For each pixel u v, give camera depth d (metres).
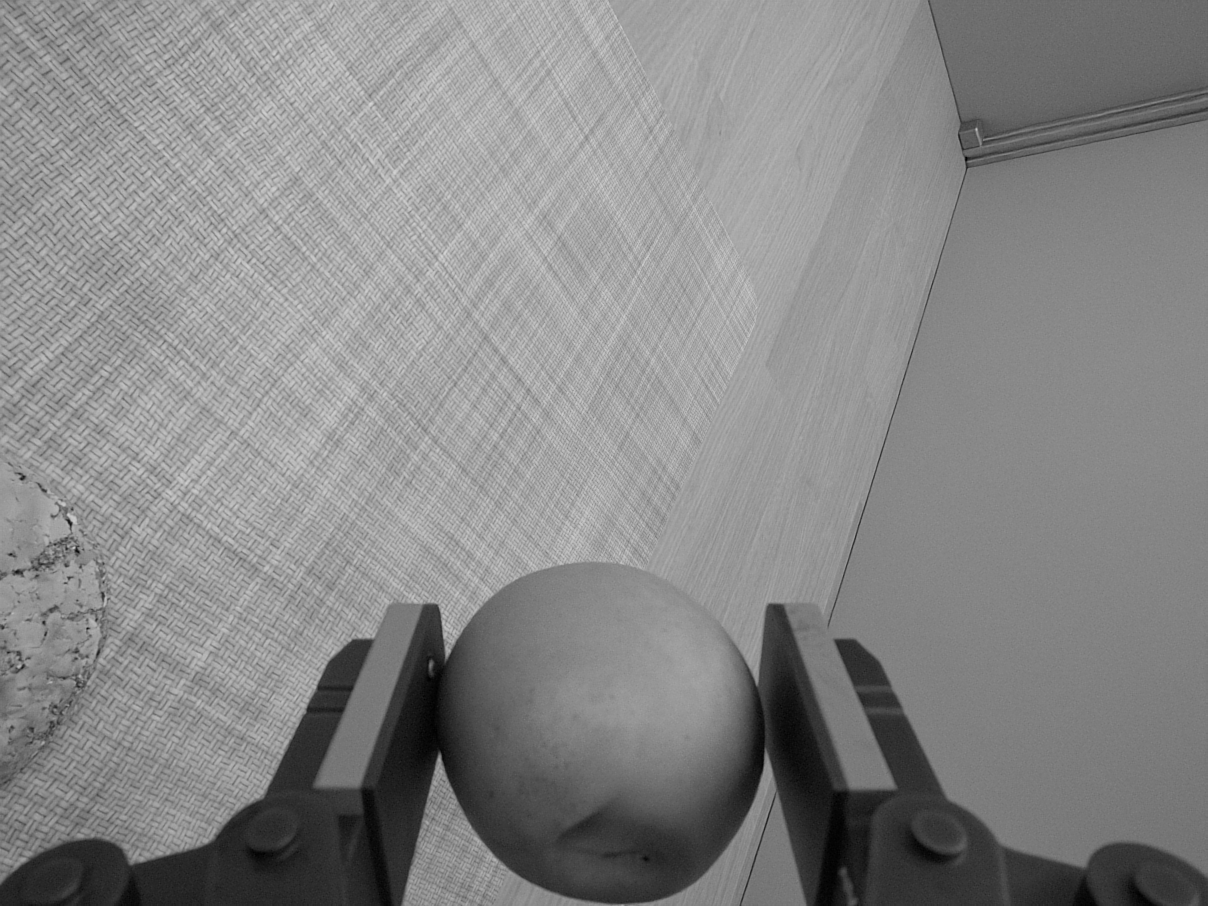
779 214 0.487
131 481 0.209
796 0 0.505
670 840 0.099
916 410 0.624
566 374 0.339
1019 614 0.480
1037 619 0.473
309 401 0.248
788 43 0.496
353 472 0.260
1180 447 0.494
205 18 0.223
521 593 0.115
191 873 0.079
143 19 0.210
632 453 0.374
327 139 0.252
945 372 0.633
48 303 0.194
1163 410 0.516
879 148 0.612
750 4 0.460
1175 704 0.408
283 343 0.242
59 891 0.070
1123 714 0.417
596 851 0.100
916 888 0.072
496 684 0.104
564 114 0.337
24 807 0.191
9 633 0.173
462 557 0.296
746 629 0.459
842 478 0.560
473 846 0.300
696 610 0.115
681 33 0.406
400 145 0.274
